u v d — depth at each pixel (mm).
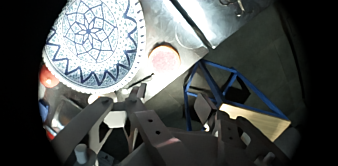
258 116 500
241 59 1171
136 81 341
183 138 66
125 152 2014
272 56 1140
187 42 286
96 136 61
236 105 489
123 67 291
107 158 1974
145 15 258
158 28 271
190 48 293
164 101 1445
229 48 1122
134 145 72
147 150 53
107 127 80
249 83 886
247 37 1064
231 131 73
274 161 66
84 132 50
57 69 274
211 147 65
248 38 1068
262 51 1121
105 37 264
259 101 1425
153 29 273
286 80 1269
